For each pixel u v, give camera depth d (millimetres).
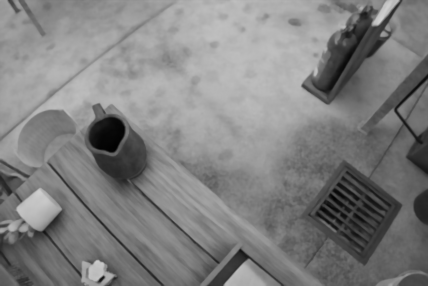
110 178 784
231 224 736
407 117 1848
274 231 1563
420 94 1919
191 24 2164
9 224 666
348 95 1908
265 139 1780
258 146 1761
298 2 2272
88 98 1906
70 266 691
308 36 2118
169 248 712
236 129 1807
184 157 1735
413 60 2043
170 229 731
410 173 1685
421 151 1542
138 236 724
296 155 1737
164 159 806
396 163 1712
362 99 1896
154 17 2201
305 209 1608
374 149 1750
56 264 692
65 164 801
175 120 1834
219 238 722
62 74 1992
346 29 1382
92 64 2022
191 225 735
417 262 1474
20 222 663
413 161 1699
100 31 2153
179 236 724
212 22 2171
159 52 2055
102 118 664
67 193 767
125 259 700
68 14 2245
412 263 1473
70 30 2168
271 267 693
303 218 1589
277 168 1706
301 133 1795
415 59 2047
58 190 770
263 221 1585
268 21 2177
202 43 2085
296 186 1662
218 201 759
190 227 733
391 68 2007
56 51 2083
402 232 1544
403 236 1534
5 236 652
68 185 779
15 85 1964
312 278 680
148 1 2280
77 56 2056
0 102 1907
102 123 680
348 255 1503
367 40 1318
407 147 1755
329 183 1667
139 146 706
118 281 679
